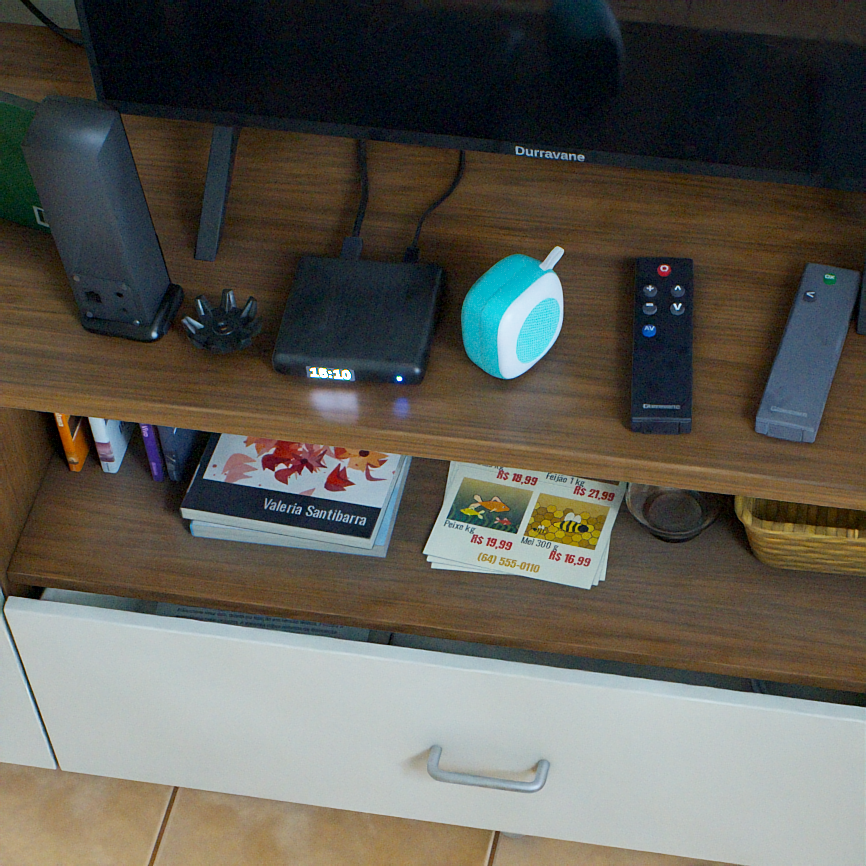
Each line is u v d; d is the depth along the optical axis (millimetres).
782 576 1934
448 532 1963
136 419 1726
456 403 1703
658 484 1684
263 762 2075
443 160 1854
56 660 1999
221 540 1966
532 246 1796
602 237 1801
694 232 1803
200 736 2058
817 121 1698
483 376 1718
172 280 1781
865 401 1698
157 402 1709
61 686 2031
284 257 1794
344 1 1683
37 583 1957
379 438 1696
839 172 1733
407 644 2190
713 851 2067
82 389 1717
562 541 1957
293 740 2037
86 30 1748
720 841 2051
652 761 1967
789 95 1683
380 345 1705
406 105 1753
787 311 1752
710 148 1736
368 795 2090
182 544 1965
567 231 1805
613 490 1988
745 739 1918
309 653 1925
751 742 1920
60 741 2105
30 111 1706
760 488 1668
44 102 1613
